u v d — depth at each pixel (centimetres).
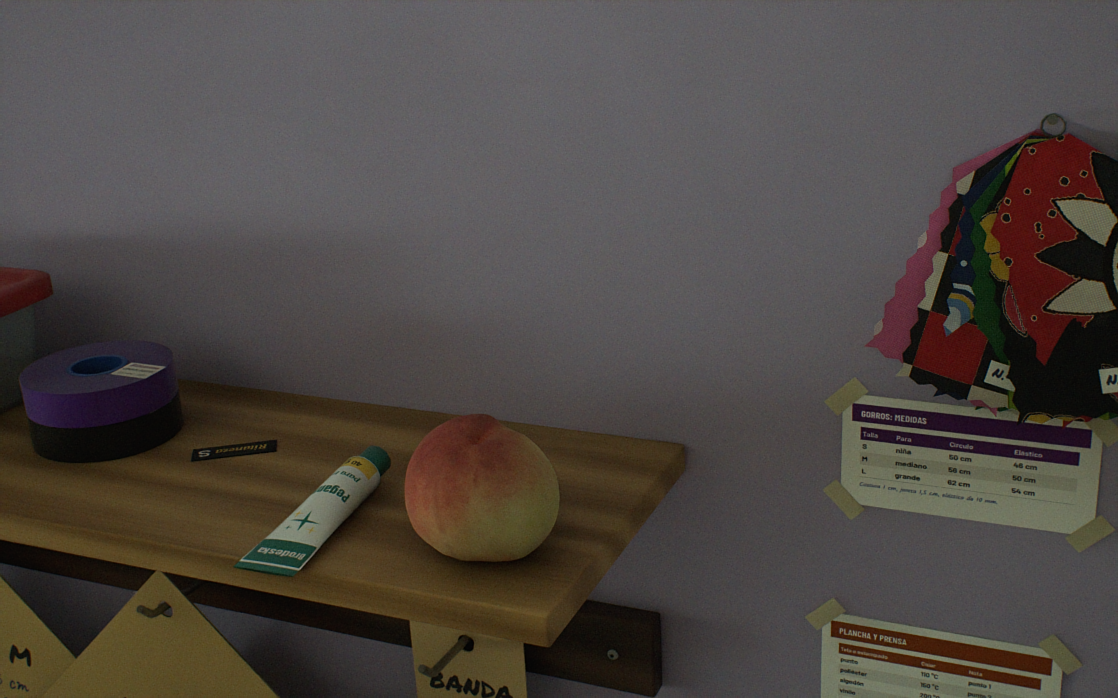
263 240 95.6
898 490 82.9
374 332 94.5
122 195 99.2
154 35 93.1
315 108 90.1
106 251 101.7
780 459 85.5
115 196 99.5
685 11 78.0
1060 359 74.8
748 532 88.3
